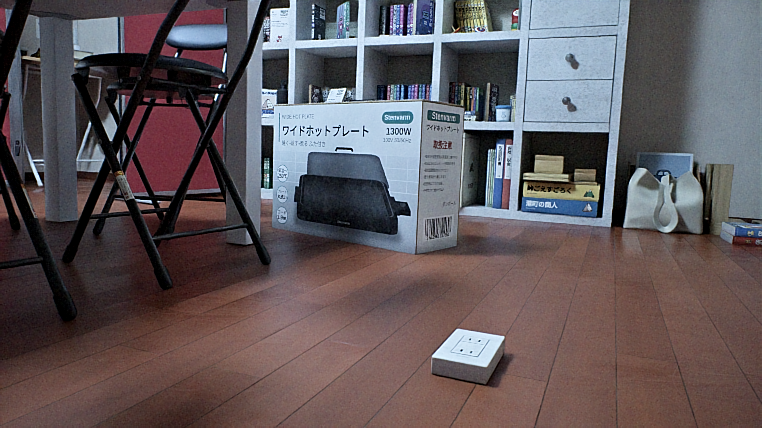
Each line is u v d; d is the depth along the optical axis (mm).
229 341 764
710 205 2120
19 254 1274
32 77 3415
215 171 1716
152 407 566
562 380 674
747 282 1270
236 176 1475
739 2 2220
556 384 662
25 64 3020
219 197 2801
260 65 1482
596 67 2168
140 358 693
